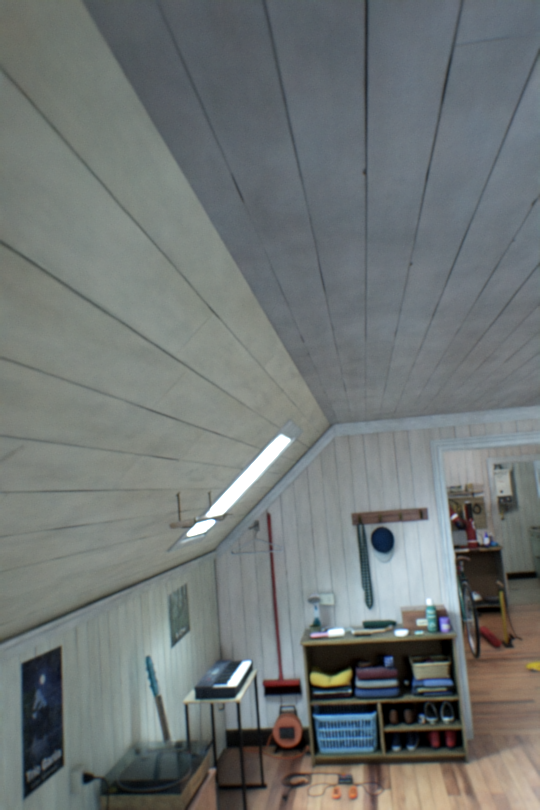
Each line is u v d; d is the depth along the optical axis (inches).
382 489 193.40
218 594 196.48
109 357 47.99
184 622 160.94
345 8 26.02
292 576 194.10
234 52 28.04
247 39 27.31
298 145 36.01
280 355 87.28
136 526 94.54
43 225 31.91
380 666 177.77
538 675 234.51
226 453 106.74
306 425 156.84
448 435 192.53
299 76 30.03
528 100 33.39
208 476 109.03
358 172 39.72
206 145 35.30
